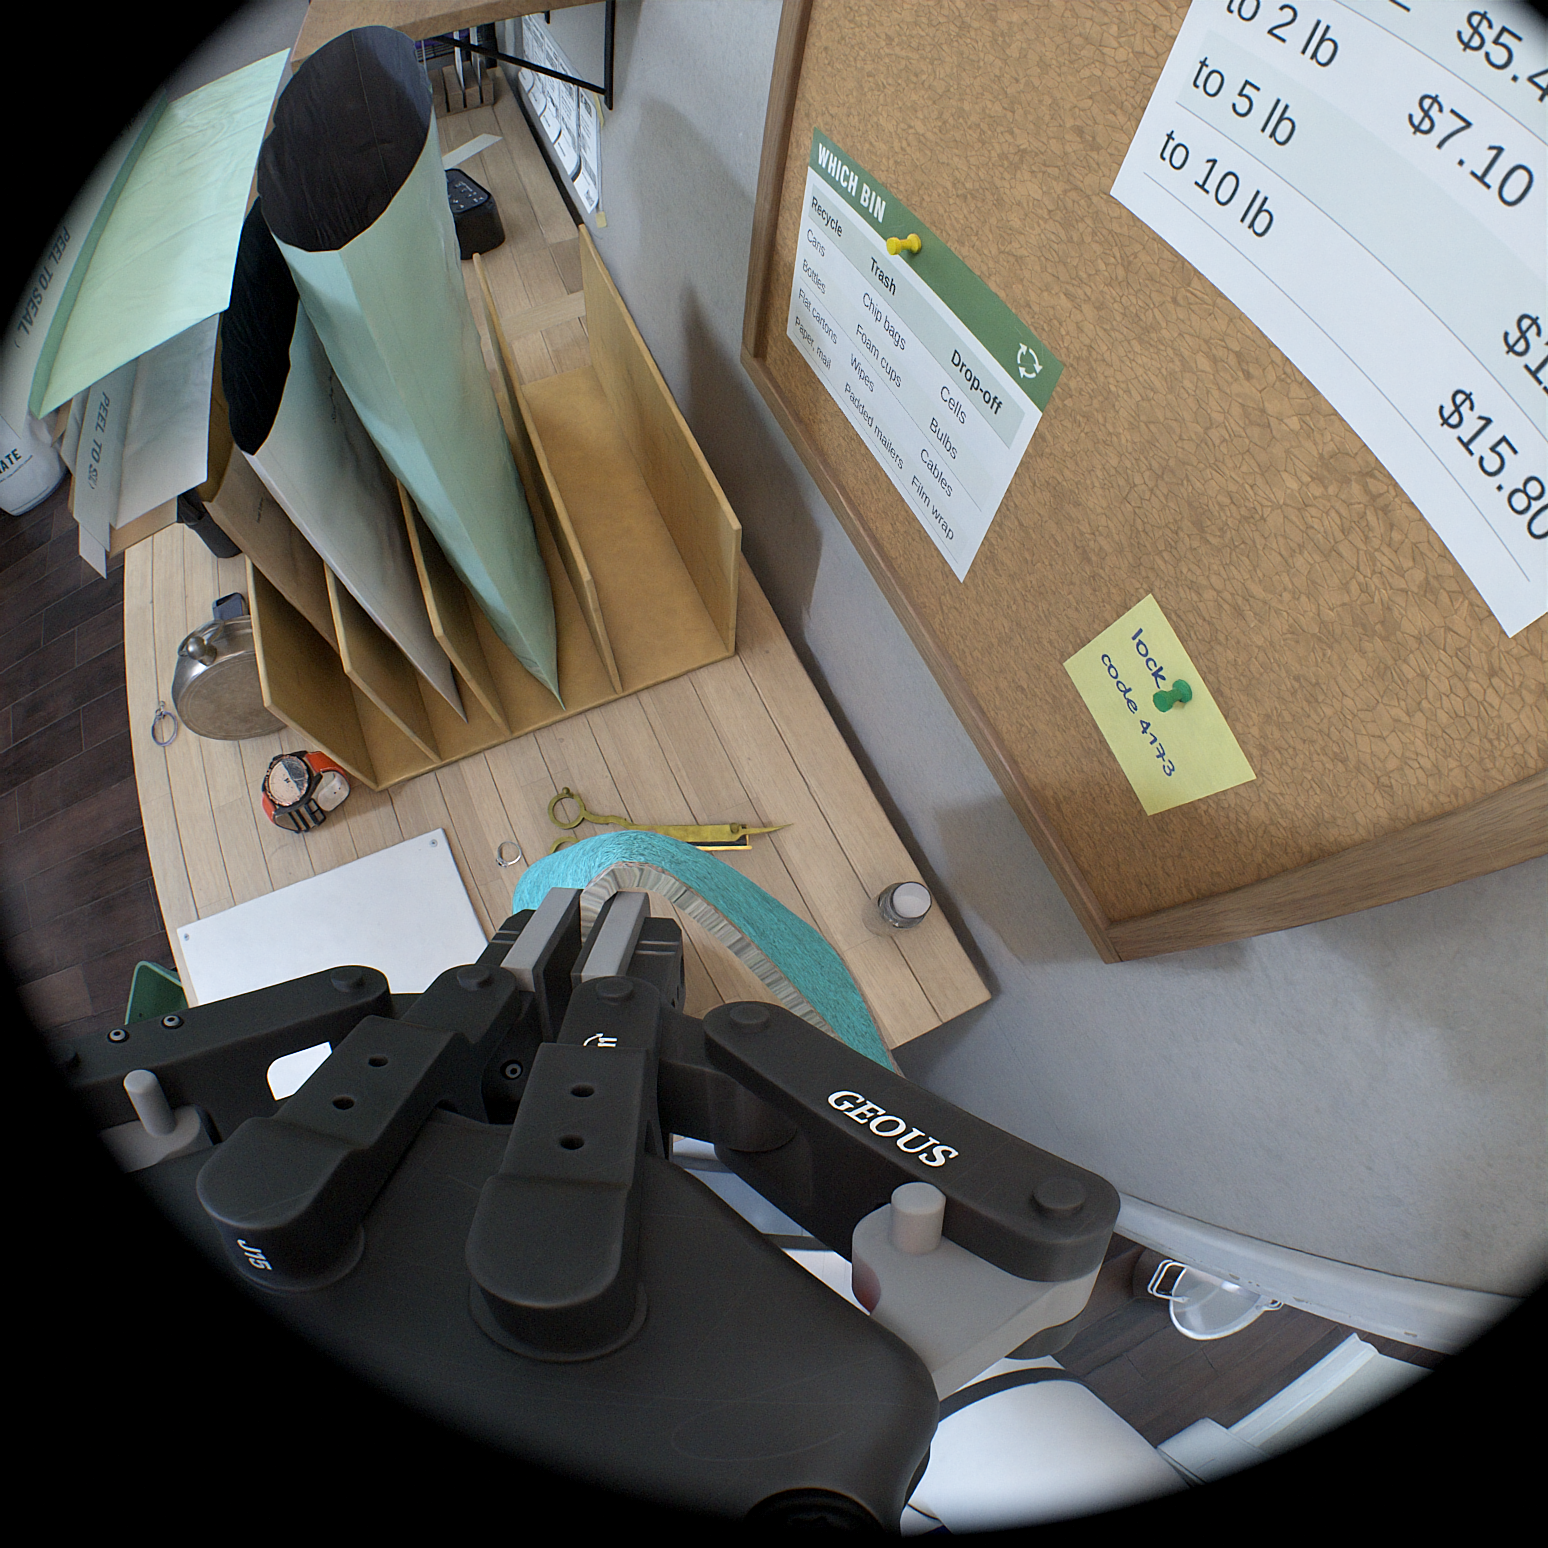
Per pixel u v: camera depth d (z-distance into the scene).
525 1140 0.060
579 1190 0.053
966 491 0.363
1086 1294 0.060
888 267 0.339
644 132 0.588
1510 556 0.149
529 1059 0.099
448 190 0.803
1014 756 0.424
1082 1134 0.589
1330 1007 0.272
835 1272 0.502
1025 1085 0.672
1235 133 0.163
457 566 0.464
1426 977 0.221
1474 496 0.153
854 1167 0.074
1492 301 0.127
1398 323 0.152
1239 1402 1.040
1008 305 0.281
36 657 1.282
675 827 0.602
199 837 0.518
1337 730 0.221
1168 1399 1.048
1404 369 0.157
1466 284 0.131
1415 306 0.146
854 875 0.624
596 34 0.605
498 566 0.454
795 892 0.610
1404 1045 0.236
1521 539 0.145
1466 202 0.120
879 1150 0.071
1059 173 0.226
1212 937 0.307
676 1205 0.061
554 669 0.592
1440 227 0.129
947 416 0.351
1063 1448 0.238
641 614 0.680
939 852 0.623
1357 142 0.135
